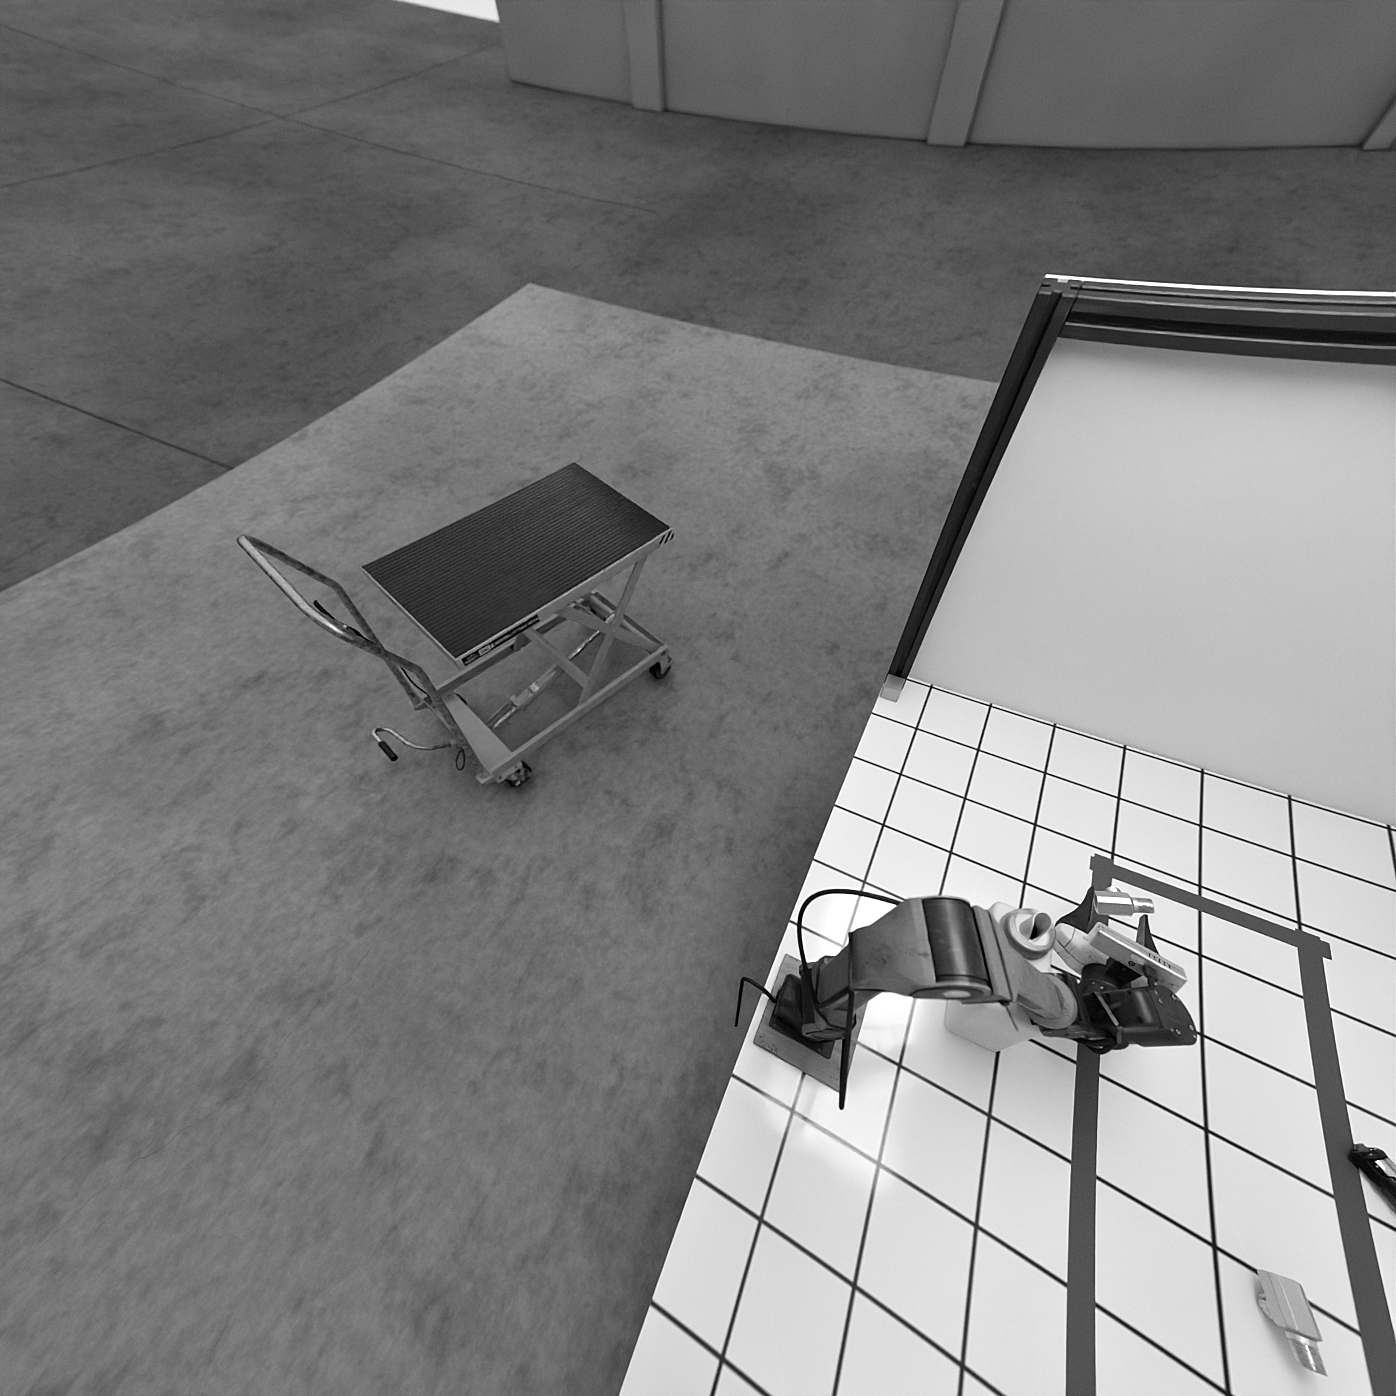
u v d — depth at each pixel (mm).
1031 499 946
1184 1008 750
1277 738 1083
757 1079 899
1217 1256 812
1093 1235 816
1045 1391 748
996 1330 770
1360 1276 811
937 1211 823
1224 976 984
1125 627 1038
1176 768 1190
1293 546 866
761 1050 919
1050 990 706
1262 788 1166
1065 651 1117
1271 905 1046
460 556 1682
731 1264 796
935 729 1246
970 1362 757
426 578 1632
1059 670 1152
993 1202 829
